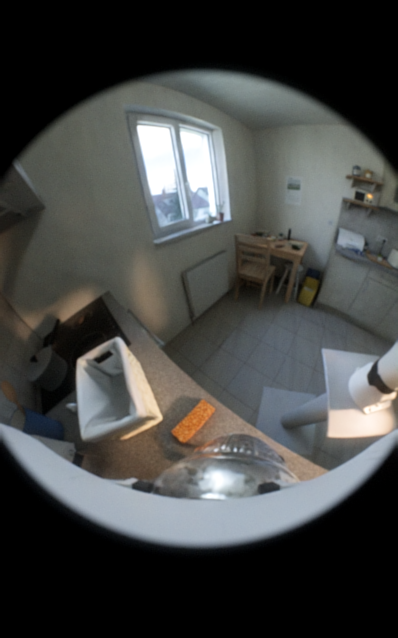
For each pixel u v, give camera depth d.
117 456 0.219
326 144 0.660
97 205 0.604
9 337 0.313
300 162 1.037
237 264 1.654
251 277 1.656
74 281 0.689
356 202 0.792
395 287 0.681
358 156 0.497
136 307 1.134
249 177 1.472
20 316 0.459
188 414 0.299
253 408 0.966
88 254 0.698
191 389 0.361
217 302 2.043
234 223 1.656
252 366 1.258
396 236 0.645
